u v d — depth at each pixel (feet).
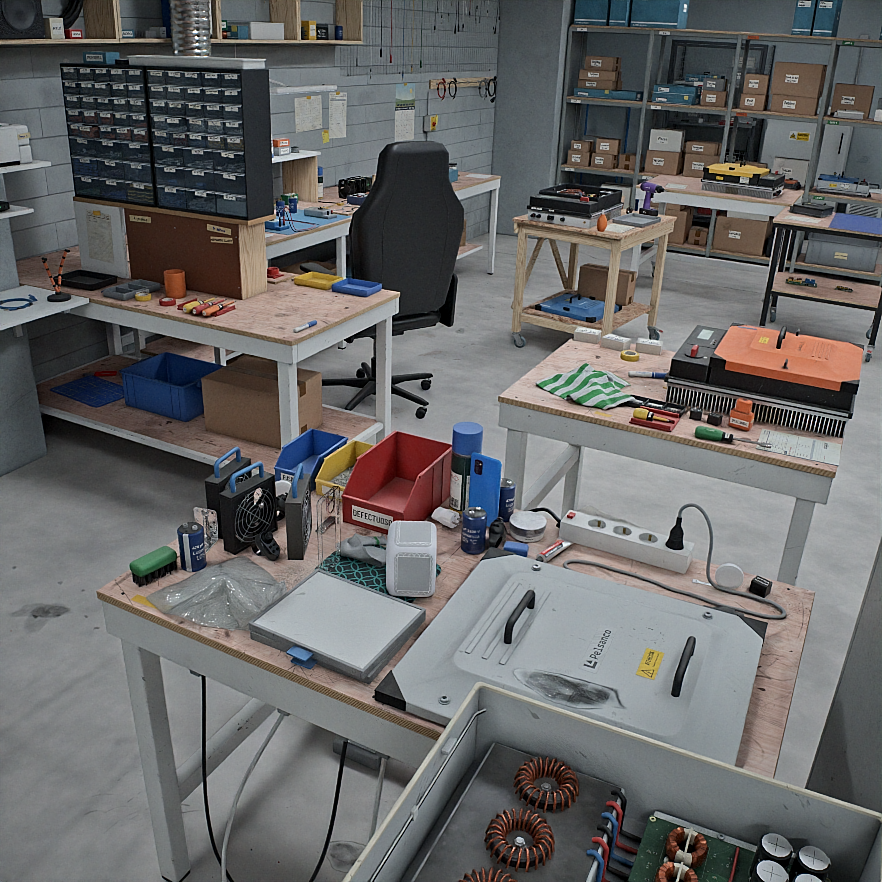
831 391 7.657
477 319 19.391
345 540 5.736
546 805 3.098
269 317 10.614
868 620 4.946
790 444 7.575
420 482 5.982
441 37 22.559
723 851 3.052
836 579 10.361
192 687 8.309
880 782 4.624
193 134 10.650
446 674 4.507
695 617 5.094
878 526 11.555
